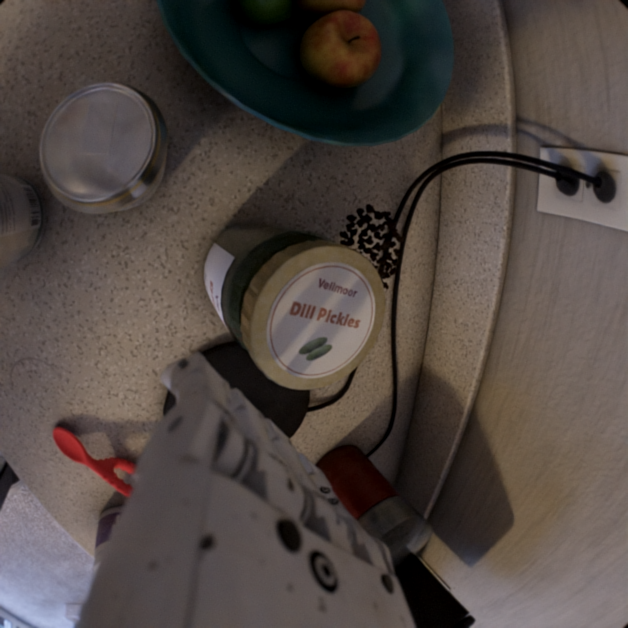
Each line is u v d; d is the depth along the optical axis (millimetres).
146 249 226
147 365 258
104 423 253
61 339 211
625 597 124
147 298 240
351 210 302
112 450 265
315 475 104
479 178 292
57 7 100
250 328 141
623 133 144
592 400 227
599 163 176
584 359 235
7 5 68
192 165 219
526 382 306
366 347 180
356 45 179
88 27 127
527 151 245
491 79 231
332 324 162
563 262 243
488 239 304
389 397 440
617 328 197
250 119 225
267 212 264
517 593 295
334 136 200
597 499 209
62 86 141
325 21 163
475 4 196
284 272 139
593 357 225
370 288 166
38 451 221
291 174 261
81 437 244
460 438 405
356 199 300
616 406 200
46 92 136
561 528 248
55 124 84
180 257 242
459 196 324
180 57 177
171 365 96
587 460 228
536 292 279
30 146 147
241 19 177
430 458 457
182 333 265
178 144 207
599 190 165
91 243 202
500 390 343
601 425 216
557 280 253
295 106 220
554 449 271
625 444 186
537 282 276
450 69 204
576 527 228
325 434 403
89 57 141
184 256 243
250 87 198
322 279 149
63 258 193
